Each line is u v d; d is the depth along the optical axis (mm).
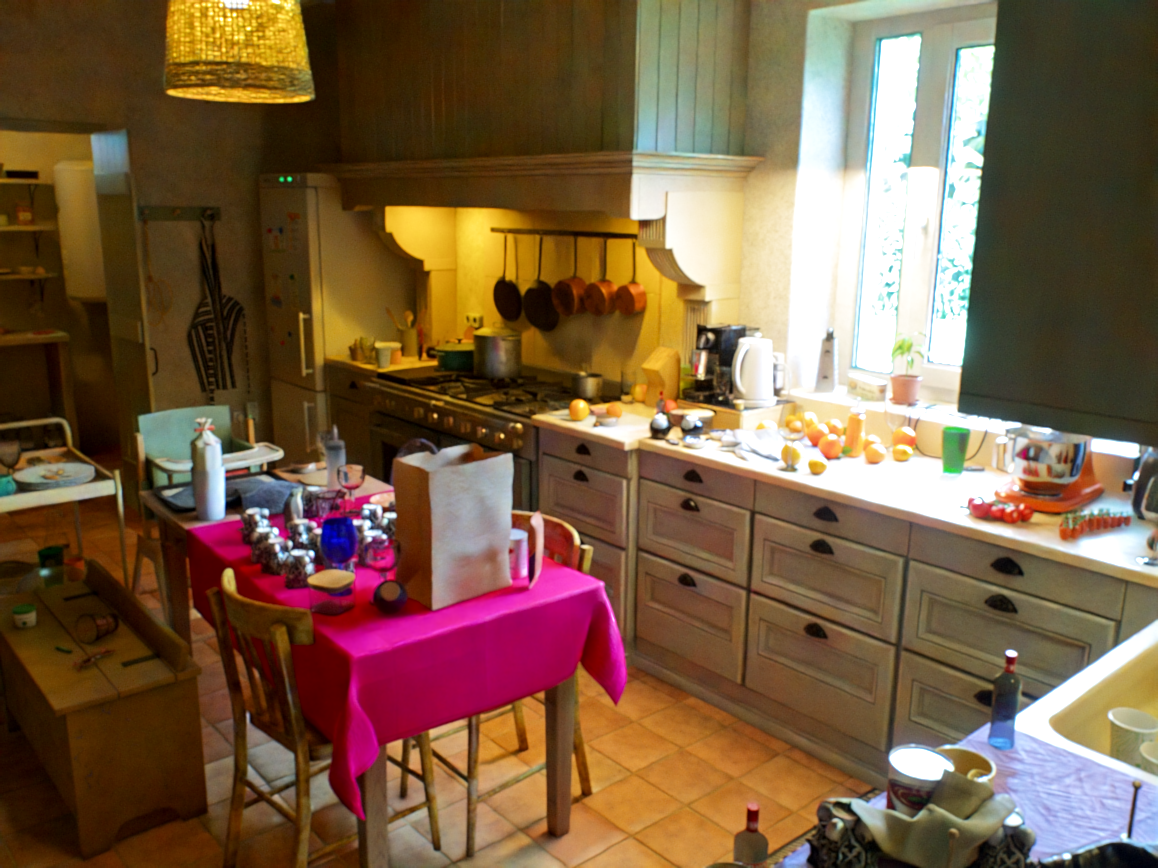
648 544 3630
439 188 4416
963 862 1219
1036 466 2736
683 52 3544
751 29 3746
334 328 5416
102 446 7059
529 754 3186
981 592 2657
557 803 2741
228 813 2863
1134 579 2344
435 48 4293
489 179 4113
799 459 3186
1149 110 653
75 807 2624
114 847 2715
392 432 4648
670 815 2883
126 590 3103
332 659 2242
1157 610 2341
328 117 6005
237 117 5652
